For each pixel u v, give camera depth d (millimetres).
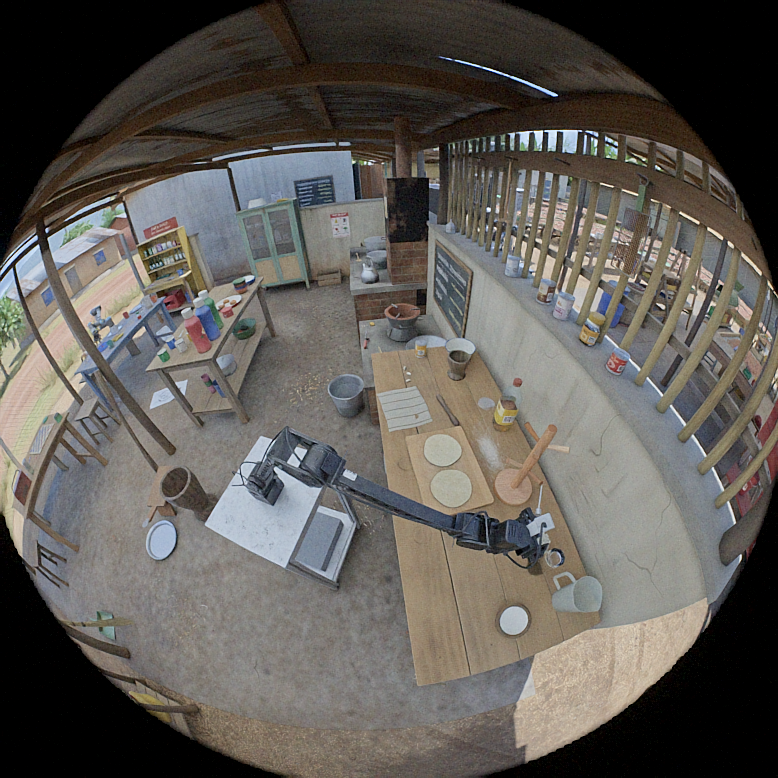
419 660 536
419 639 583
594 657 793
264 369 2856
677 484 370
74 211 1512
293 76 552
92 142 379
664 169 2405
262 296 2934
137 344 3677
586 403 724
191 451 2074
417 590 694
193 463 1983
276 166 4097
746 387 1140
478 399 1253
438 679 487
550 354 891
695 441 423
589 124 429
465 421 1164
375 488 556
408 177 1956
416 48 483
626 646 749
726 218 165
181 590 1225
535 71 447
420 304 2742
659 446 440
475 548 559
